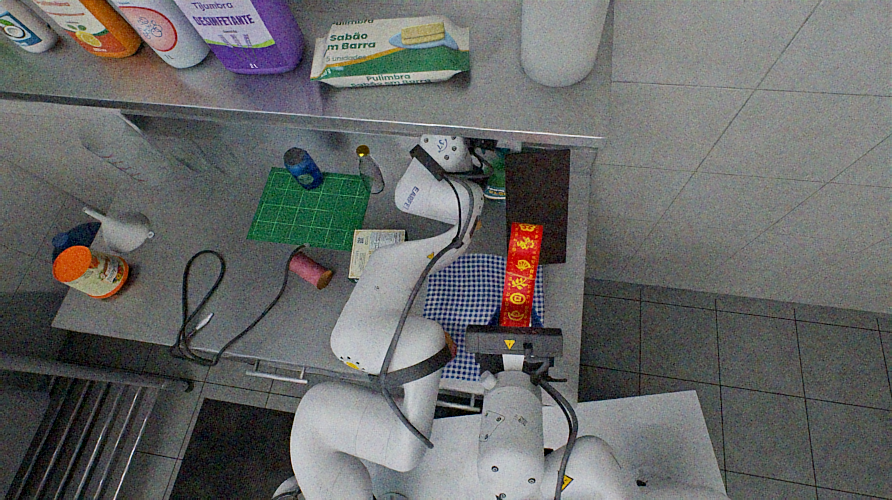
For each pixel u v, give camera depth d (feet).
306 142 4.187
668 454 3.251
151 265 3.959
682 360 6.059
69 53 2.590
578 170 3.911
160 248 4.016
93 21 2.311
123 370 6.680
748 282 5.773
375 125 2.260
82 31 2.368
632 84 2.989
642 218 4.653
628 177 4.002
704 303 6.319
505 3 2.448
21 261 6.165
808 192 3.795
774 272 5.370
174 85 2.428
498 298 3.573
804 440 5.588
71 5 2.219
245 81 2.396
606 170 3.954
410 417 1.812
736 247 4.926
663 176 3.905
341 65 2.175
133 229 3.992
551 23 1.882
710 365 6.005
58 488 5.509
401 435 1.831
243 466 6.013
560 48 1.985
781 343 6.034
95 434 5.715
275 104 2.318
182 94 2.398
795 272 5.280
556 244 3.537
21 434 4.475
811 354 5.952
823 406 5.711
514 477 1.608
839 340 5.988
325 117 2.265
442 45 2.159
